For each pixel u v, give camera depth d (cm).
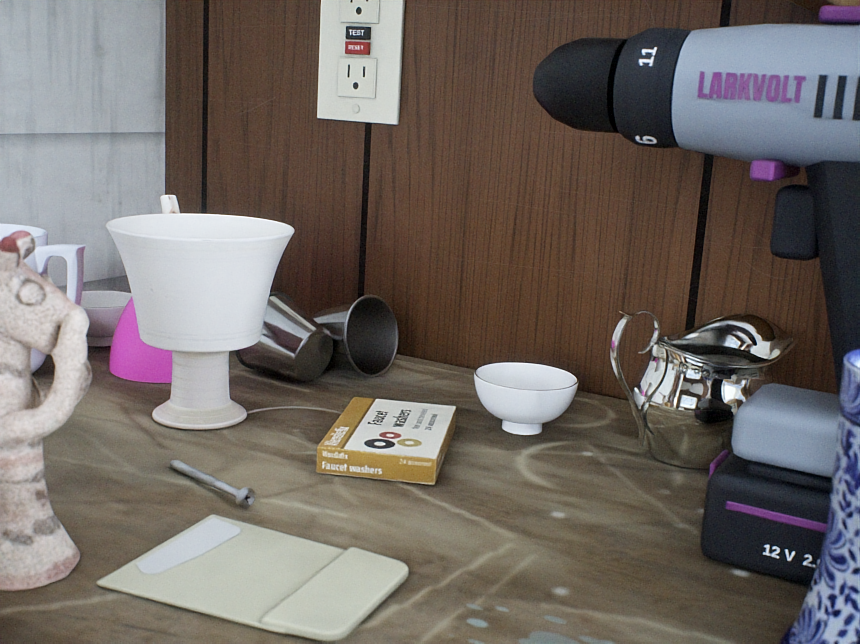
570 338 71.9
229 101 83.2
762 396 45.4
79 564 41.7
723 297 66.2
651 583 43.0
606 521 49.0
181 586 39.9
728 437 54.8
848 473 33.9
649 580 43.2
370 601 39.1
